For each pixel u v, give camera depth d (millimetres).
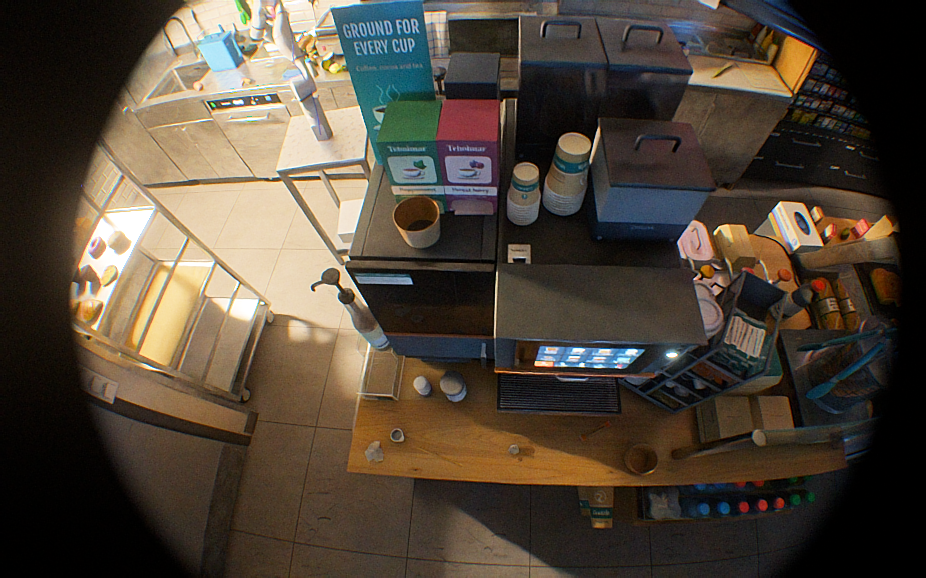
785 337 1027
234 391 1944
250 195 2839
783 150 2413
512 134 821
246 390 2004
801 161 2475
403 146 578
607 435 1036
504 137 817
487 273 652
